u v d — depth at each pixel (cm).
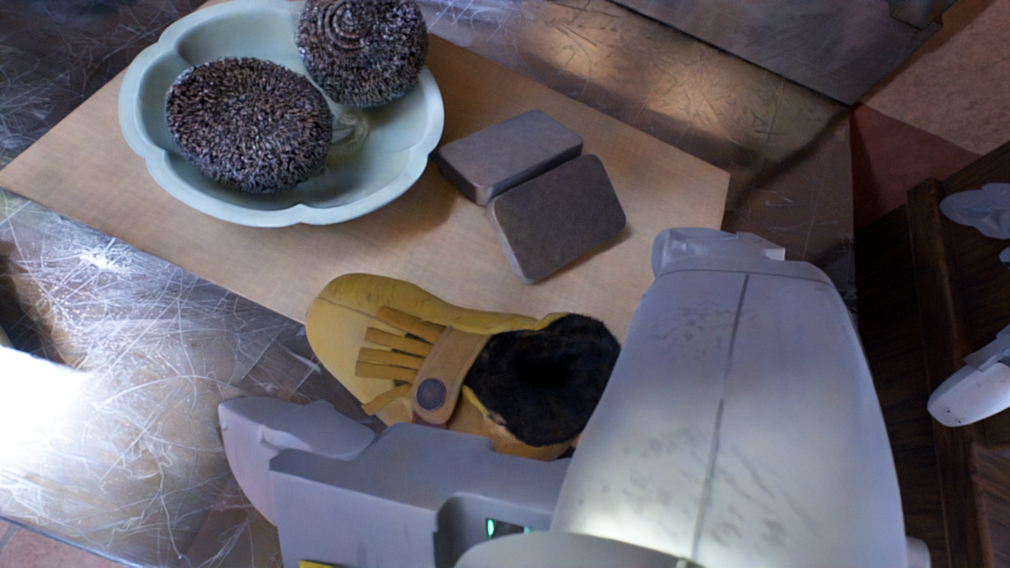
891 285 53.5
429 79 32.3
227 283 26.6
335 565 8.4
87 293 25.2
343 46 28.8
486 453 8.8
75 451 22.2
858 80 45.3
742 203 38.6
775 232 38.1
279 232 28.6
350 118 31.8
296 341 26.5
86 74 30.7
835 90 46.7
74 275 25.5
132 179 28.0
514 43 40.9
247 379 25.1
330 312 24.3
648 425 6.2
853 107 49.3
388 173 29.9
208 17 30.5
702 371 6.6
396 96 31.3
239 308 26.6
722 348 6.8
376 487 7.9
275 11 32.2
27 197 26.4
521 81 38.5
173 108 24.5
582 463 6.3
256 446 10.2
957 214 35.3
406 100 32.7
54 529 20.9
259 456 10.2
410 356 22.6
